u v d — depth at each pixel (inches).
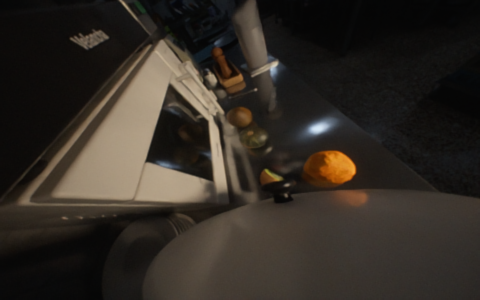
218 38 42.23
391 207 3.29
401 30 59.57
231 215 5.59
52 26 3.68
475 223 2.30
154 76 8.54
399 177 8.64
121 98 5.66
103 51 4.92
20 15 3.13
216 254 2.96
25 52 2.91
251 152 13.75
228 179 12.91
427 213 2.81
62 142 4.63
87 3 5.39
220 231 4.11
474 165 28.75
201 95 15.97
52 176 3.50
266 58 21.91
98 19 5.46
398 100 42.38
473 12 51.45
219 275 2.33
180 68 12.77
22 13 3.19
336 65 61.46
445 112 36.10
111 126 4.76
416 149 33.78
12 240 10.43
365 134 10.86
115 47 5.61
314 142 11.99
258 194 11.13
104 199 3.84
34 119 2.57
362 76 52.70
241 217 4.84
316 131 12.53
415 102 40.25
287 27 105.86
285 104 15.93
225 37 39.73
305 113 14.15
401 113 39.87
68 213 5.21
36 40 3.19
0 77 2.43
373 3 80.90
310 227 2.99
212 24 58.04
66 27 4.04
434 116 36.47
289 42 90.34
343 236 2.49
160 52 10.74
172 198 5.88
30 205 3.42
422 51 49.55
